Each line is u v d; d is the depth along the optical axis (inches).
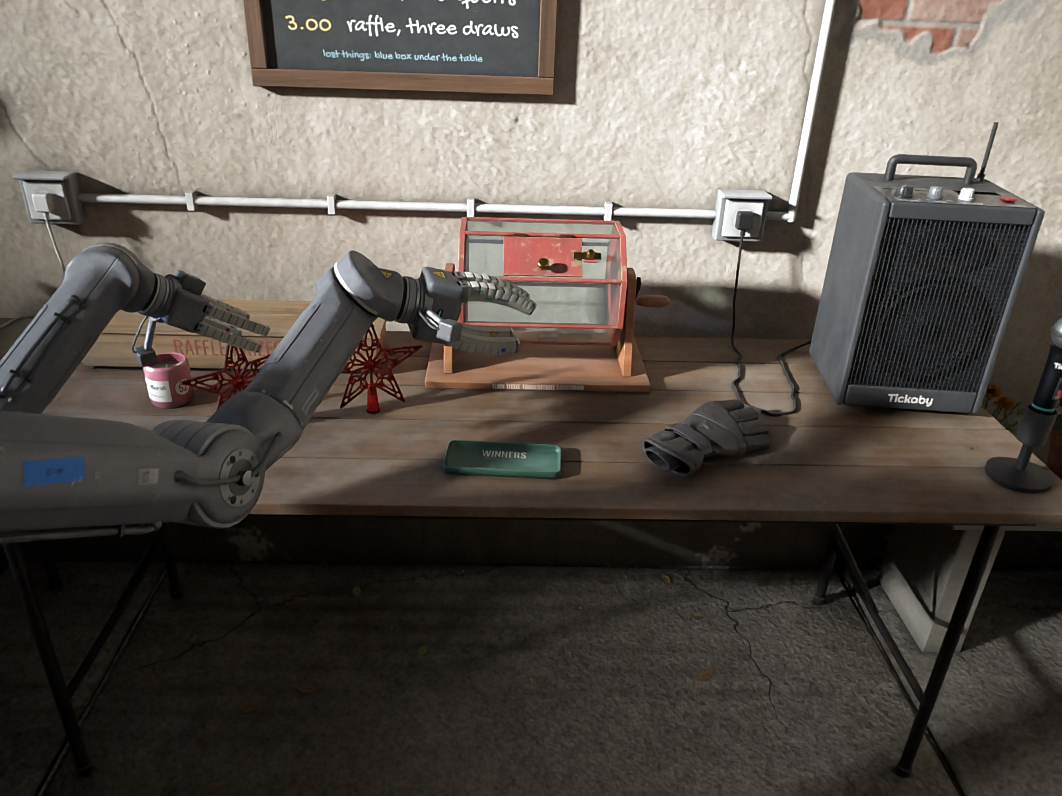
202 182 71.22
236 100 68.14
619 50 67.02
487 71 67.08
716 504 52.12
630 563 91.99
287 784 65.93
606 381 65.63
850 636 82.86
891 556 87.60
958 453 58.76
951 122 70.30
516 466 55.04
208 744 69.07
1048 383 52.33
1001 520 52.54
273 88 67.77
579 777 67.37
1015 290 58.31
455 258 74.94
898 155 61.47
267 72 66.38
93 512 26.38
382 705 73.26
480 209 71.85
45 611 82.32
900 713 74.42
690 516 51.83
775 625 83.90
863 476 55.63
